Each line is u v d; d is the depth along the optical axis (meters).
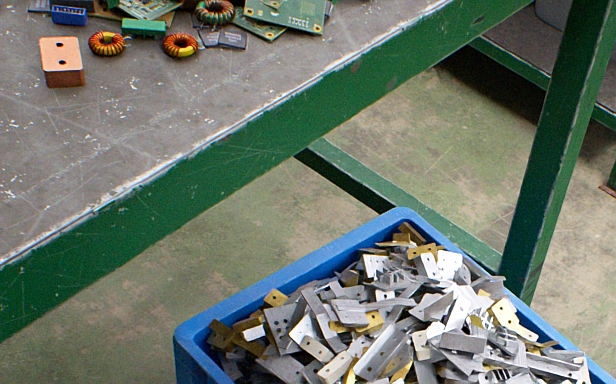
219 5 0.773
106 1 0.760
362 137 2.074
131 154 0.669
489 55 2.089
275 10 0.774
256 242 1.845
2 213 0.618
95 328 1.666
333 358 1.186
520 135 2.168
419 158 2.065
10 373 1.585
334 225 1.906
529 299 1.589
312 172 1.985
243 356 1.242
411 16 0.822
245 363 1.286
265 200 1.915
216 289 1.761
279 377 1.194
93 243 0.653
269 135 0.746
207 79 0.729
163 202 0.689
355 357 1.172
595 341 1.841
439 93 2.208
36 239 0.611
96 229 0.648
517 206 1.434
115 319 1.684
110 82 0.709
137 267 1.760
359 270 1.355
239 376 1.268
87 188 0.643
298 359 1.234
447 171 2.056
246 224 1.868
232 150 0.719
